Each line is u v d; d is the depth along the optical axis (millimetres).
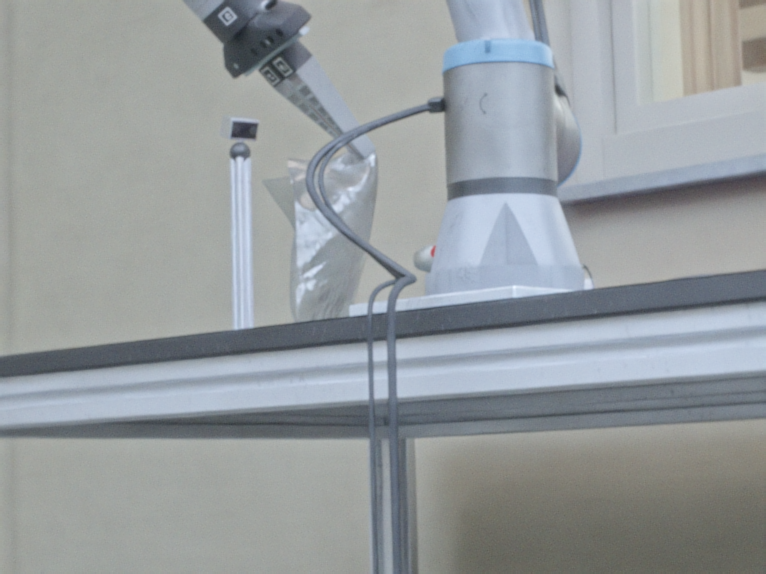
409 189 2980
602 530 2690
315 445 3098
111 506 3457
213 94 3314
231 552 3226
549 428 2577
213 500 3264
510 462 2813
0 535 3648
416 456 2943
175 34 3395
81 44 3587
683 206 2621
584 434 2721
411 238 2973
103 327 3497
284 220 3174
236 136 2642
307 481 3107
